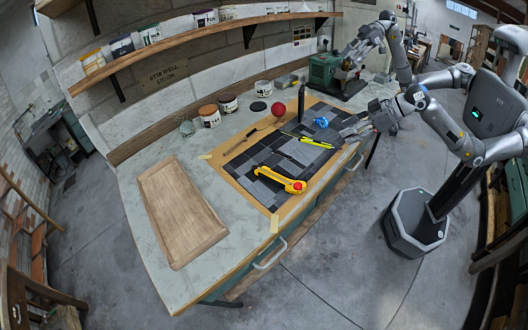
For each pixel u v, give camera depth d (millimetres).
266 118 779
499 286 335
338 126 704
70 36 308
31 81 1166
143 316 784
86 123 490
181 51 654
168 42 483
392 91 927
